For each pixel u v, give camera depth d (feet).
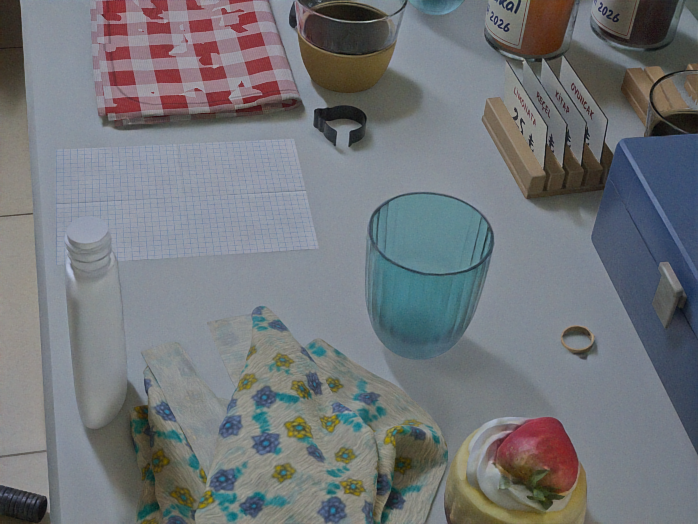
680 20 3.624
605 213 2.748
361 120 3.118
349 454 2.271
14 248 6.130
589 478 2.342
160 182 2.899
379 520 2.214
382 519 2.233
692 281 2.356
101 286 2.128
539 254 2.809
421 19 3.526
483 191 2.964
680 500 2.320
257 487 2.187
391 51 3.171
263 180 2.933
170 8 3.426
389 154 3.046
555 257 2.805
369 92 3.237
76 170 2.909
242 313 2.600
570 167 2.941
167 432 2.284
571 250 2.827
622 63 3.429
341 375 2.485
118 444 2.321
